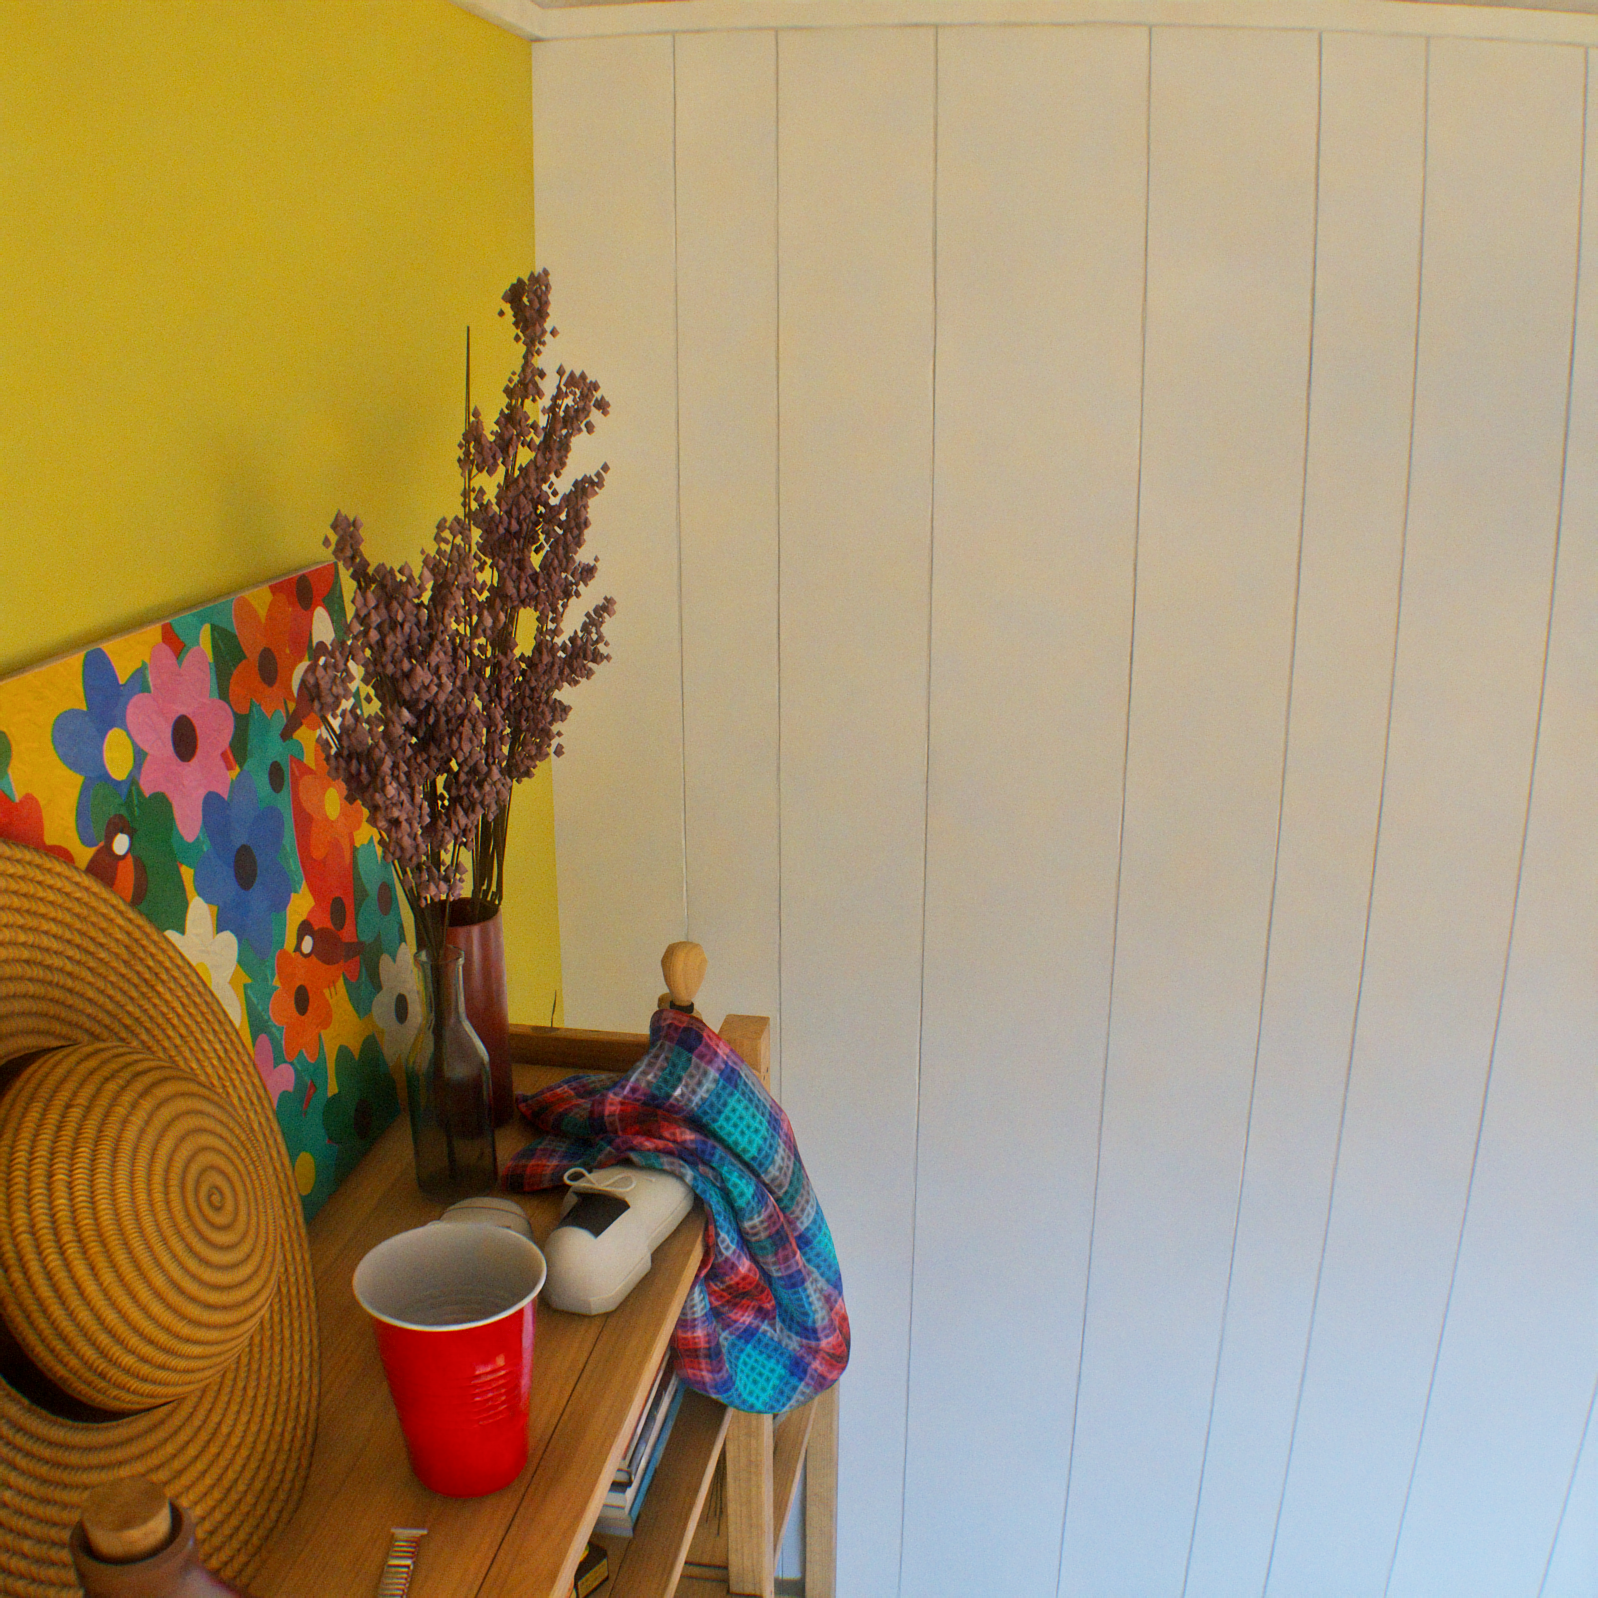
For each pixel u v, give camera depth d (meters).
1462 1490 1.784
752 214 1.521
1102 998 1.686
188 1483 0.695
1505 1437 1.755
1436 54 1.370
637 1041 1.243
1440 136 1.391
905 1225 1.802
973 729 1.629
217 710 0.959
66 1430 0.636
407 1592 0.709
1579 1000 1.597
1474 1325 1.721
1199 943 1.651
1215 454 1.512
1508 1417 1.747
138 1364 0.621
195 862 0.924
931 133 1.472
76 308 0.820
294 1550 0.733
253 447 1.033
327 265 1.118
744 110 1.494
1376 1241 1.711
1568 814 1.546
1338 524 1.509
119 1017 0.767
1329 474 1.498
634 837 1.724
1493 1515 1.787
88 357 0.836
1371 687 1.547
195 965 0.915
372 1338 0.906
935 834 1.667
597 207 1.544
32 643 0.806
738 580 1.627
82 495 0.842
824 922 1.715
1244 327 1.473
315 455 1.124
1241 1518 1.844
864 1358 1.863
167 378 0.920
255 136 0.996
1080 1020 1.697
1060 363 1.513
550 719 1.114
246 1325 0.665
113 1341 0.611
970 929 1.689
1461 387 1.452
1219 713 1.581
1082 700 1.601
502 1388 0.756
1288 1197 1.714
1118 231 1.469
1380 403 1.470
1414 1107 1.661
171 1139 0.650
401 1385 0.752
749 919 1.728
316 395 1.119
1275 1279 1.745
